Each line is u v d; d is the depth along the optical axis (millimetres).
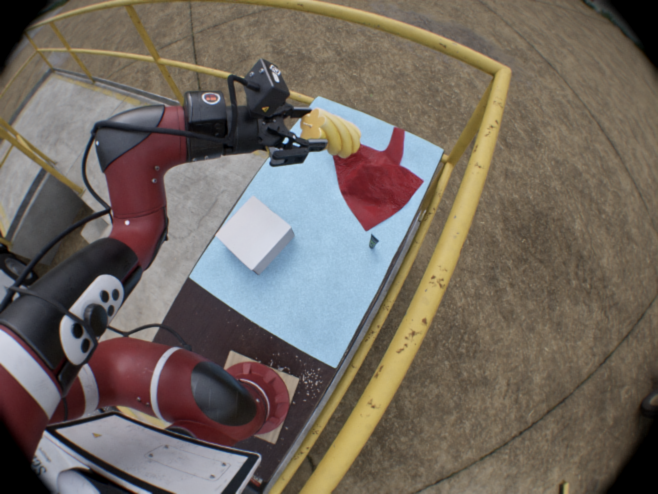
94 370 316
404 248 1647
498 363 1977
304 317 763
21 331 124
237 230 764
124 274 263
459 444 1790
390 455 1796
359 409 413
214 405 370
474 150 559
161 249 1677
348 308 768
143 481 177
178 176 1838
